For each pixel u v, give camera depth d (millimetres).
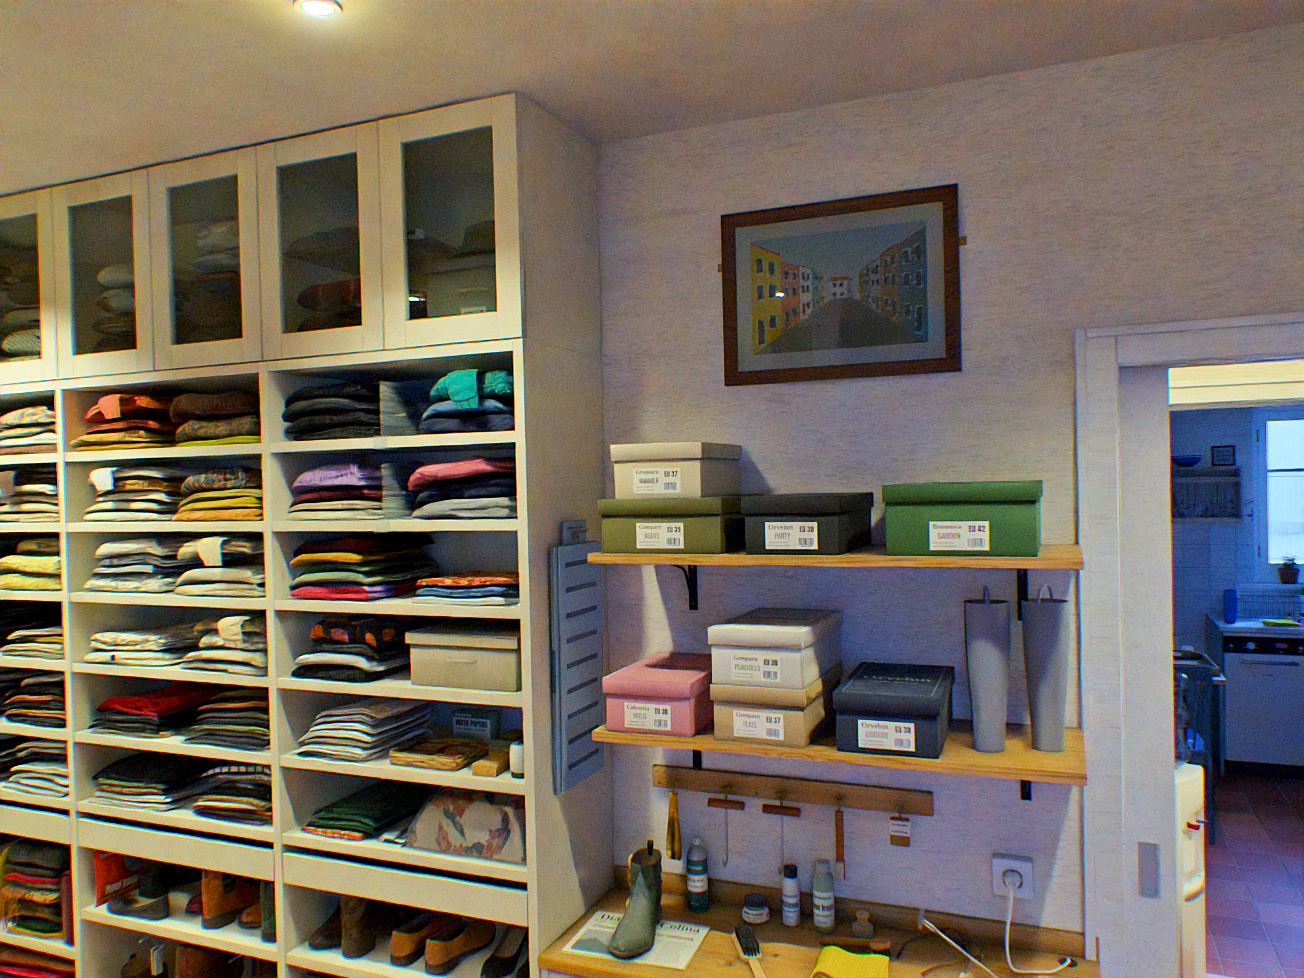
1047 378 2135
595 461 2507
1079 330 2086
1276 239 1963
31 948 2880
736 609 2428
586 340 2470
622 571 2547
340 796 2695
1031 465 2152
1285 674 5686
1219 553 6320
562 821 2313
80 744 2802
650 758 2529
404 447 2354
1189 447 6377
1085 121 2093
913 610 2260
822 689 2133
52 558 2833
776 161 2360
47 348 2784
